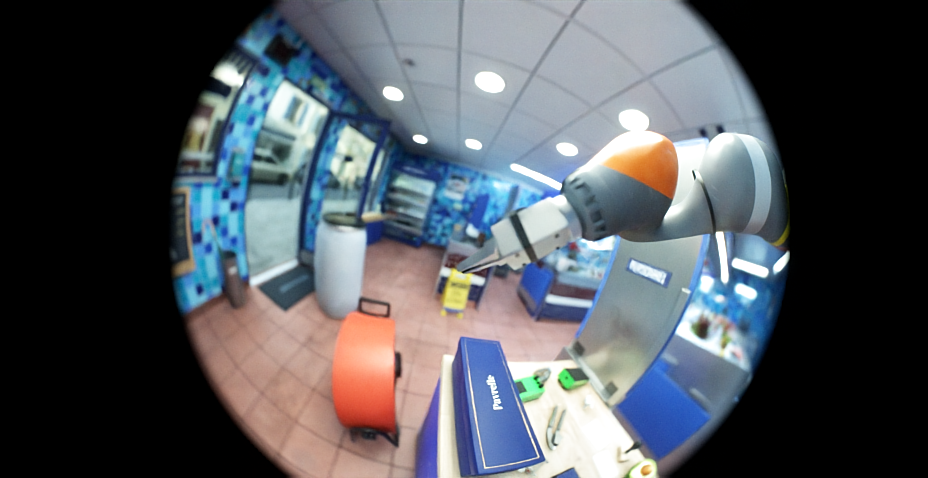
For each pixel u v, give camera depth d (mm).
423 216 4366
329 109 1312
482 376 307
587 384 405
